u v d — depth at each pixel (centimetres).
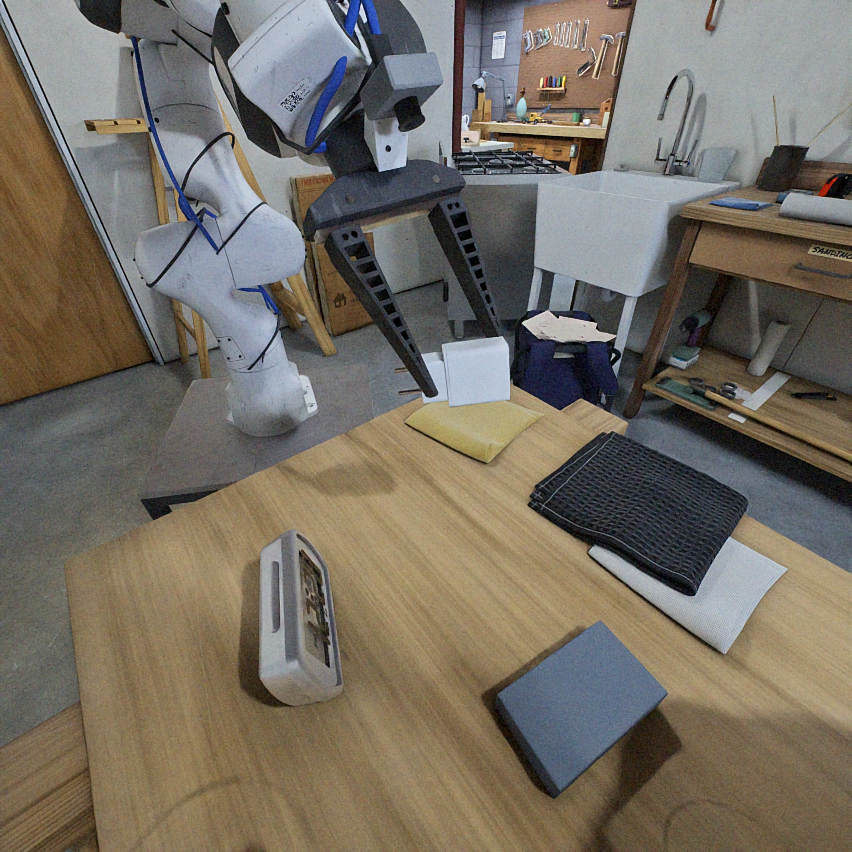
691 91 162.9
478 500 51.4
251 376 77.0
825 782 29.9
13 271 181.8
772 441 144.5
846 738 31.9
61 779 32.1
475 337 250.9
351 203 27.5
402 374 219.0
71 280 195.4
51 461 170.3
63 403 203.1
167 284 63.7
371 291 28.2
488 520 49.0
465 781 30.4
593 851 27.4
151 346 226.5
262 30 21.7
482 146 297.5
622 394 201.4
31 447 177.4
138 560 45.4
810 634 38.1
